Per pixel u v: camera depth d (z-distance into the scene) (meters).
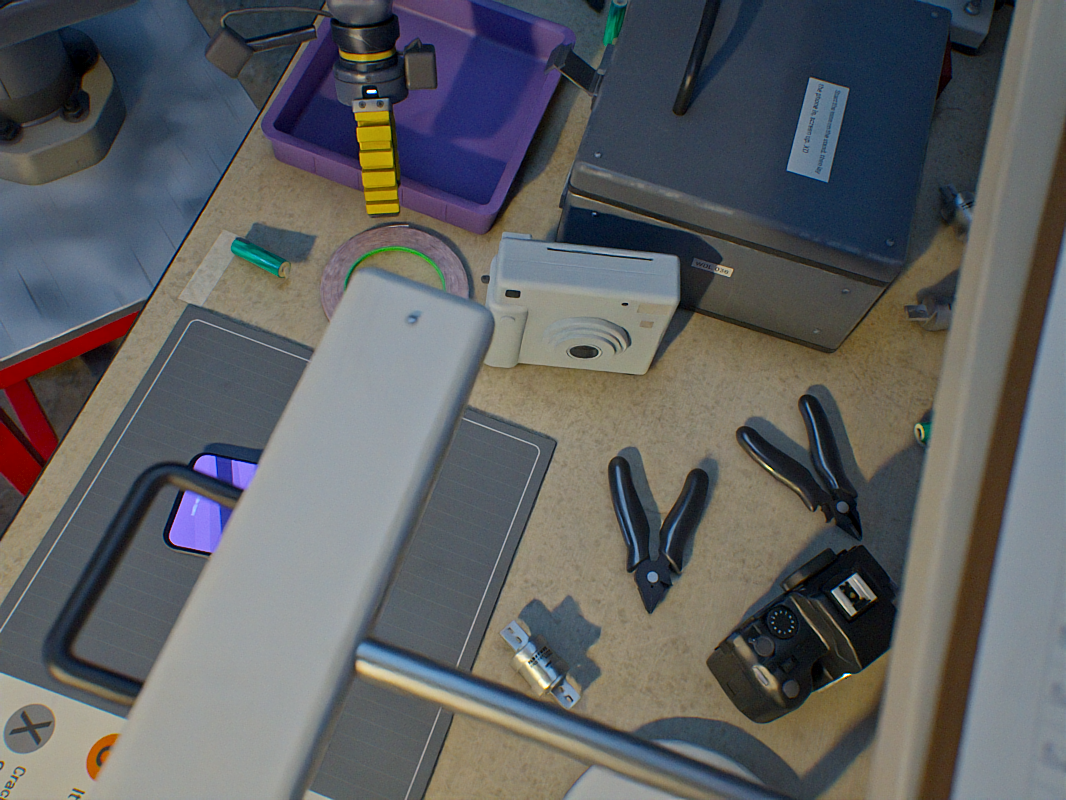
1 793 0.660
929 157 0.953
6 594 0.712
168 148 1.062
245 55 0.712
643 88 0.777
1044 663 0.279
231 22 2.097
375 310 0.404
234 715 0.337
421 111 0.916
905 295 0.887
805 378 0.843
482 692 0.351
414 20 0.959
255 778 0.329
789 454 0.813
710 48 0.800
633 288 0.723
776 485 0.800
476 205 0.835
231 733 0.334
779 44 0.808
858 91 0.796
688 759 0.350
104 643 0.701
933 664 0.280
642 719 0.717
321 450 0.377
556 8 0.987
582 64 0.842
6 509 1.642
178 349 0.797
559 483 0.784
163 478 0.368
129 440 0.762
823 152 0.767
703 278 0.812
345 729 0.692
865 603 0.668
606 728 0.352
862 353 0.858
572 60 0.836
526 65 0.950
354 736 0.691
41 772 0.666
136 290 0.991
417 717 0.700
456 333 0.403
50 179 1.029
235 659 0.344
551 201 0.893
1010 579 0.288
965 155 0.958
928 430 0.818
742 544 0.777
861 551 0.708
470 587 0.740
